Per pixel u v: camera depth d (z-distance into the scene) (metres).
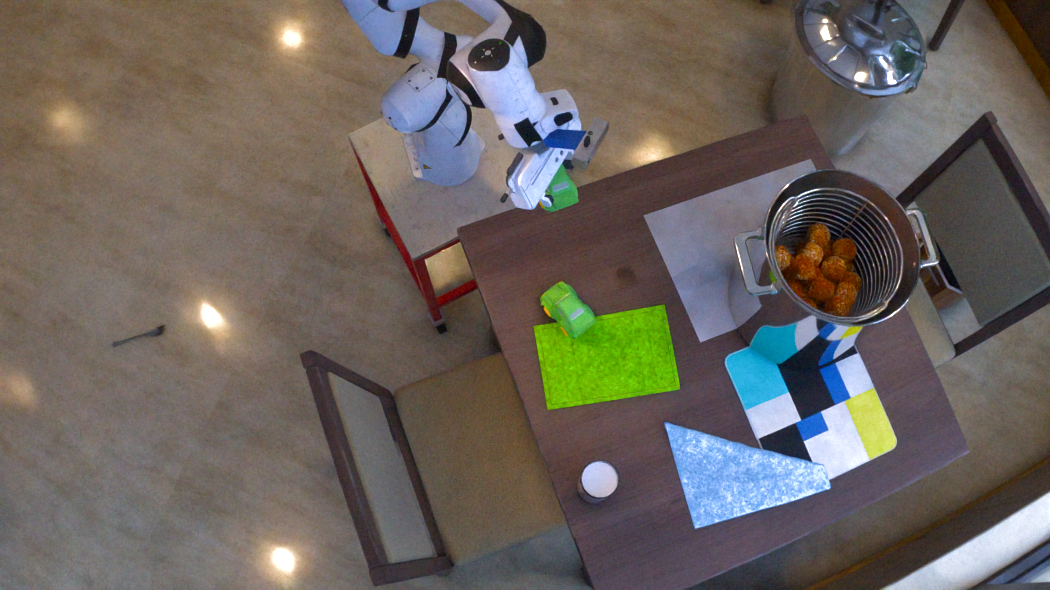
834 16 2.223
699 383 1.634
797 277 1.531
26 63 2.792
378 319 2.462
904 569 1.799
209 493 2.294
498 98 1.283
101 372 2.407
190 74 2.749
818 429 1.599
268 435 2.350
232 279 2.504
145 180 2.617
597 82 2.721
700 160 1.791
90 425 2.353
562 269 1.711
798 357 1.562
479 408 1.913
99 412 2.367
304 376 2.407
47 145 2.670
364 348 2.434
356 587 2.214
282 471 2.317
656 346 1.655
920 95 2.722
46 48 2.811
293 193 2.595
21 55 2.806
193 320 2.461
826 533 2.253
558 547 2.252
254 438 2.347
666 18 2.809
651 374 1.636
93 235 2.555
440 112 1.641
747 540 1.535
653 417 1.613
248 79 2.737
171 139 2.666
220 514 2.275
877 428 1.598
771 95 2.648
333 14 2.820
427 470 1.868
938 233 1.910
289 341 2.441
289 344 2.438
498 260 1.718
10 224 2.573
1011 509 1.819
